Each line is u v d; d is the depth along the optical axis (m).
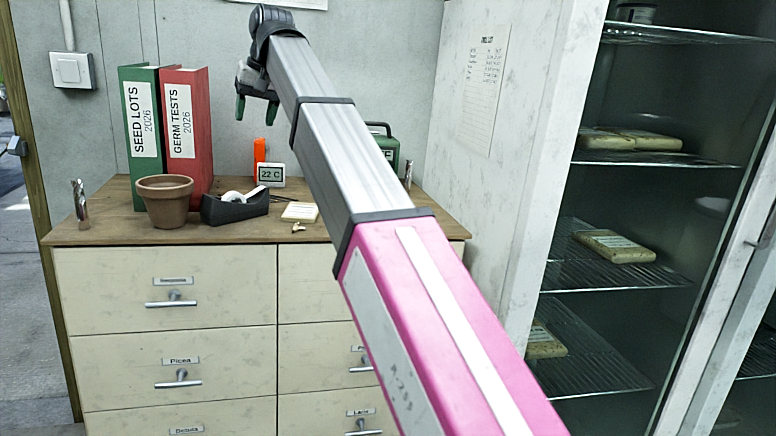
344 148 0.582
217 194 1.219
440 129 1.392
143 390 1.051
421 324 0.411
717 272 1.130
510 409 0.371
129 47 1.227
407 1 1.336
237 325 1.042
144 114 0.980
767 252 1.138
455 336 0.408
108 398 1.039
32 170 1.284
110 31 1.204
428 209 0.524
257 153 1.305
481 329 0.425
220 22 1.252
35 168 1.284
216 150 1.374
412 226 0.500
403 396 0.417
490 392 0.378
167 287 0.971
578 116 0.874
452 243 1.085
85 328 0.966
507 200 1.014
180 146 1.020
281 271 1.015
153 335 1.005
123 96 0.959
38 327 2.110
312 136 0.599
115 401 1.046
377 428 1.254
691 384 1.255
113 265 0.929
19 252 2.792
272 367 1.105
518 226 0.971
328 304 1.073
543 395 0.393
